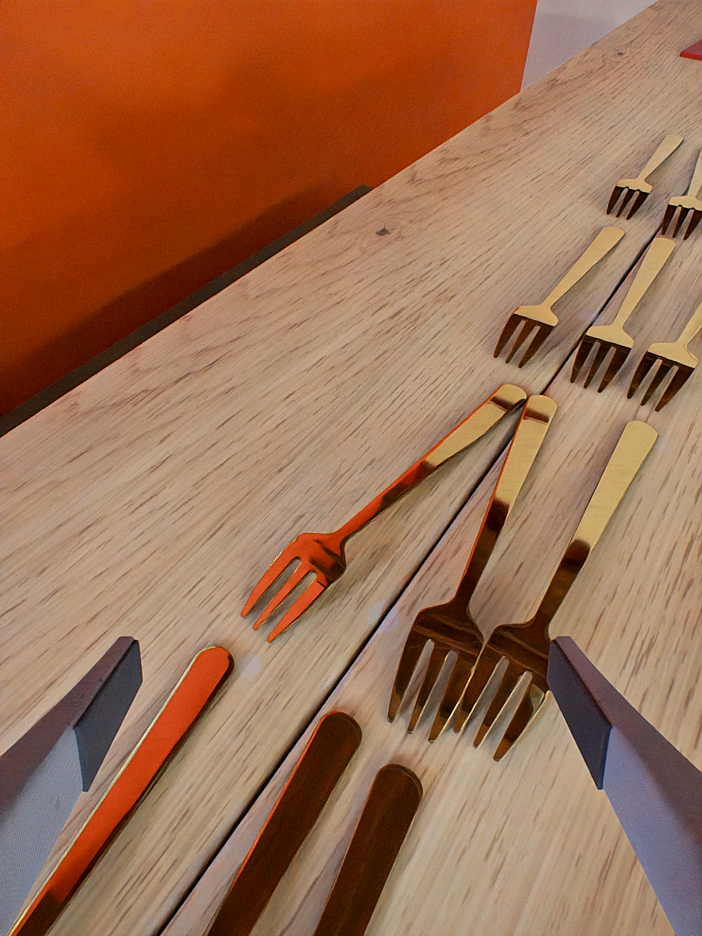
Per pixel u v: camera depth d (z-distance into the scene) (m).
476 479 0.228
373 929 0.137
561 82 0.533
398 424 0.246
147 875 0.144
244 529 0.210
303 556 0.191
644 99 0.505
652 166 0.399
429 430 0.244
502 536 0.209
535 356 0.276
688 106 0.495
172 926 0.138
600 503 0.214
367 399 0.255
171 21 0.740
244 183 0.965
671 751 0.096
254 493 0.221
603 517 0.209
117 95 0.724
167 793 0.155
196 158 0.864
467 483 0.225
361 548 0.206
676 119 0.476
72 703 0.107
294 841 0.146
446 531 0.213
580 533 0.203
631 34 0.639
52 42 0.638
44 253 0.735
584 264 0.320
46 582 0.196
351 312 0.297
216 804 0.154
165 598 0.192
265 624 0.187
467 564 0.192
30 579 0.196
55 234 0.736
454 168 0.411
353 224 0.357
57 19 0.633
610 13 1.486
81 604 0.191
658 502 0.220
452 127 1.471
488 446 0.238
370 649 0.182
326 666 0.178
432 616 0.178
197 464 0.230
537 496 0.221
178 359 0.272
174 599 0.192
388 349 0.278
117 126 0.741
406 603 0.192
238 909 0.136
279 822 0.149
